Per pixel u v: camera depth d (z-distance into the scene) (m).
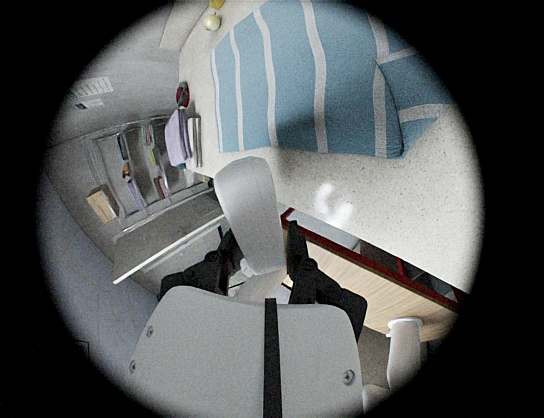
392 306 0.153
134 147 0.929
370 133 0.093
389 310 0.161
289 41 0.071
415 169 0.067
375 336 0.238
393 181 0.097
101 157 0.590
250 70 0.137
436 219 0.056
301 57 0.083
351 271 0.233
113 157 0.737
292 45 0.074
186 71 0.232
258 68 0.127
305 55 0.078
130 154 0.921
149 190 1.349
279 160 0.214
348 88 0.079
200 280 0.058
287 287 2.100
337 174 0.156
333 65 0.069
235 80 0.166
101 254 0.783
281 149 0.200
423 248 0.076
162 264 1.873
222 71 0.166
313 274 0.058
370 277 0.196
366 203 0.139
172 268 2.111
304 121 0.145
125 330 0.462
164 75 0.321
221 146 0.295
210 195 2.192
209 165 0.389
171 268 2.087
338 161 0.146
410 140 0.052
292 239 0.082
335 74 0.077
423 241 0.076
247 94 0.173
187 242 2.299
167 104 0.756
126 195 1.055
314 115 0.131
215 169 0.373
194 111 0.313
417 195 0.074
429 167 0.051
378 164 0.105
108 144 0.618
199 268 0.071
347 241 0.997
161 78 0.335
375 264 0.208
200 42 0.131
